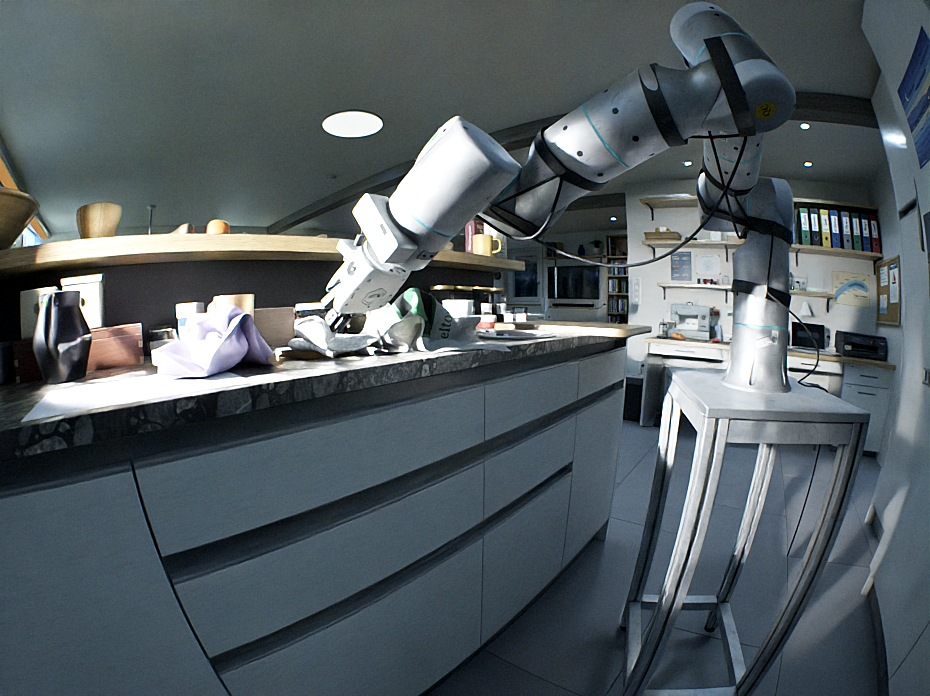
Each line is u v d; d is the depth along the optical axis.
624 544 1.500
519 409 0.864
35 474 0.242
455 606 0.771
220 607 0.388
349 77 1.648
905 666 0.256
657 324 3.513
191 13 0.804
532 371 0.889
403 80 1.741
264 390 0.422
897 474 0.902
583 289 6.343
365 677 0.585
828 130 1.355
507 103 2.039
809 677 0.554
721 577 1.157
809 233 2.180
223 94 1.531
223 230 0.803
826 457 1.999
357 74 1.628
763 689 0.600
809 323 2.291
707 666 0.767
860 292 2.095
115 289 0.681
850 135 1.268
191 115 1.643
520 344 0.814
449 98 1.982
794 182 2.334
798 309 2.558
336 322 0.623
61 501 0.243
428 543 0.684
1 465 0.204
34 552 0.205
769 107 0.260
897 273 1.470
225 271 0.906
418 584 0.674
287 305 1.063
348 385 0.512
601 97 0.368
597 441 1.266
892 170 0.826
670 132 0.343
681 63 1.309
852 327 2.201
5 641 0.131
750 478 1.932
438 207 0.435
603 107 0.367
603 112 0.368
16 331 0.476
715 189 0.545
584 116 0.389
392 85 1.788
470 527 0.775
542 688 0.821
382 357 0.630
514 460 0.873
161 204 3.118
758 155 0.418
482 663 0.933
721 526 1.505
